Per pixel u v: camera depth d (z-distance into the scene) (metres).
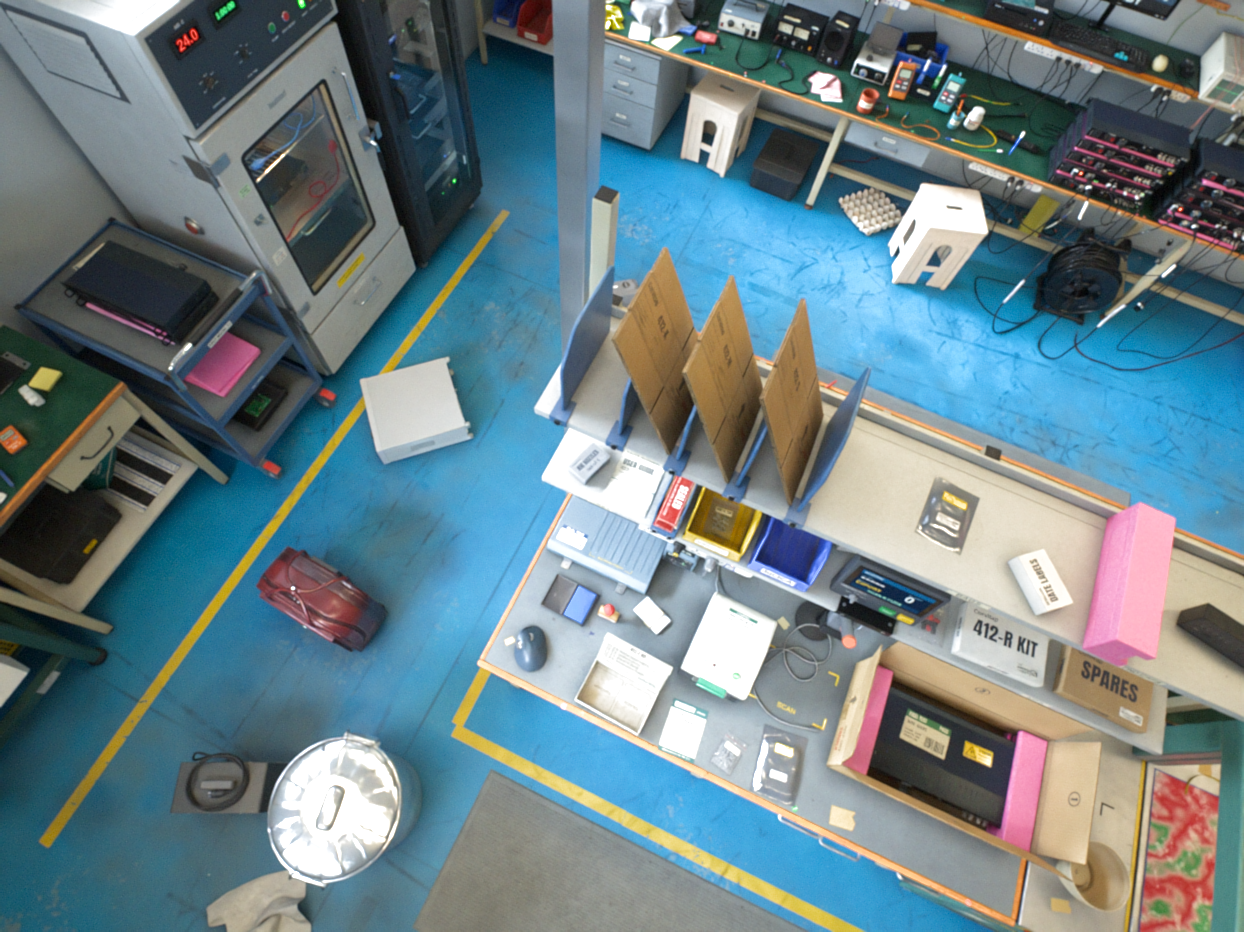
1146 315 3.734
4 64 2.058
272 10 2.024
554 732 2.623
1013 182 3.213
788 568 1.616
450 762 2.556
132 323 2.330
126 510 2.721
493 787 2.523
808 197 3.988
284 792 2.044
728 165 4.012
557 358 3.389
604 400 1.390
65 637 2.673
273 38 2.070
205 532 2.898
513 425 3.208
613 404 1.387
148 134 2.054
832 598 1.592
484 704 2.654
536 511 3.023
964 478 1.356
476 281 3.577
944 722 1.834
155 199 2.410
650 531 1.702
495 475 3.090
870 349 3.519
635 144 4.034
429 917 2.330
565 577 2.020
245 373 2.648
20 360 2.254
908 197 3.898
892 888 2.445
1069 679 1.498
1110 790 1.842
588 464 1.678
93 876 2.324
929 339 3.570
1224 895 1.444
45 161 2.292
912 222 3.681
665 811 2.521
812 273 3.727
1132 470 3.284
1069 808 1.636
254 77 2.066
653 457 1.339
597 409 1.380
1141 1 2.877
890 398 3.386
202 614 2.745
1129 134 2.865
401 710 2.627
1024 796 1.739
